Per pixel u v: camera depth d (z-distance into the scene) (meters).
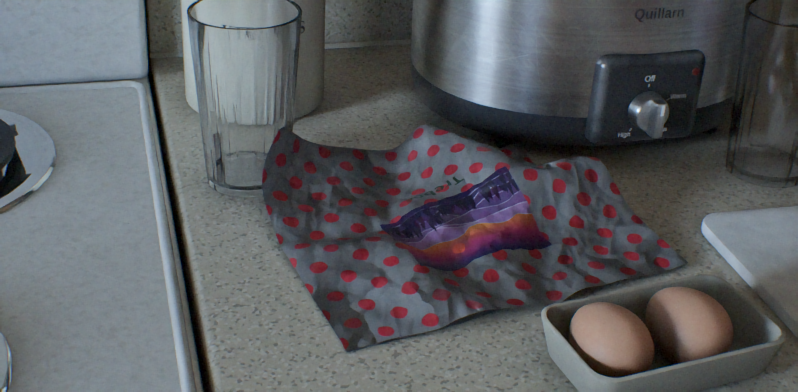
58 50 0.899
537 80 0.792
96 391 0.558
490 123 0.821
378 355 0.594
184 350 0.587
